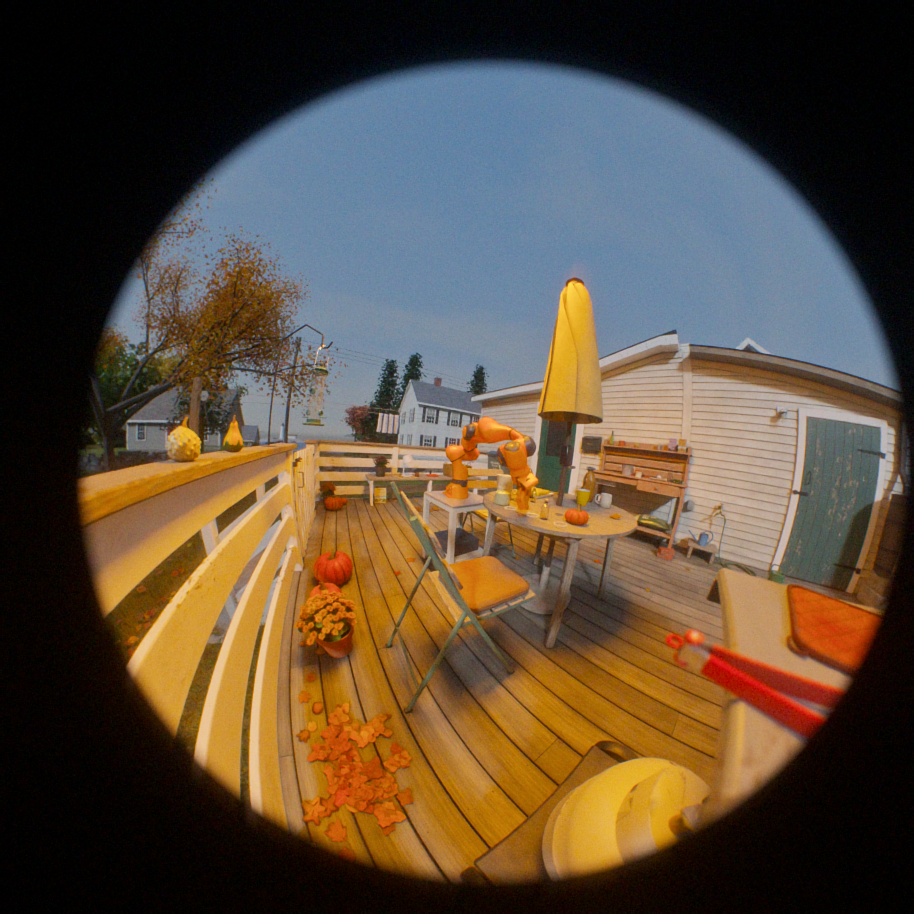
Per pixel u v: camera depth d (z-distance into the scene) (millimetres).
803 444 1044
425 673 709
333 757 241
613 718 484
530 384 4256
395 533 2177
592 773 240
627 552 2177
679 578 1533
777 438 1323
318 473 2669
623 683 648
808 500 989
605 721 478
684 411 2280
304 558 1321
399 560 1662
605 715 506
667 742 310
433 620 1067
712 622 894
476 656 857
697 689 488
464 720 513
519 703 604
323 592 730
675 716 405
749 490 1625
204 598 202
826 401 748
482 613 662
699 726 314
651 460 2701
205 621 180
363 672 628
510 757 373
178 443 179
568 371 1084
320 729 318
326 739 293
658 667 691
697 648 93
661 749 292
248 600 401
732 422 1783
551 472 4160
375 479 2905
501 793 244
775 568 1225
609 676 704
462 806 195
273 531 1054
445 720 501
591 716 513
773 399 1314
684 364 2197
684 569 1689
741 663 66
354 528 2092
